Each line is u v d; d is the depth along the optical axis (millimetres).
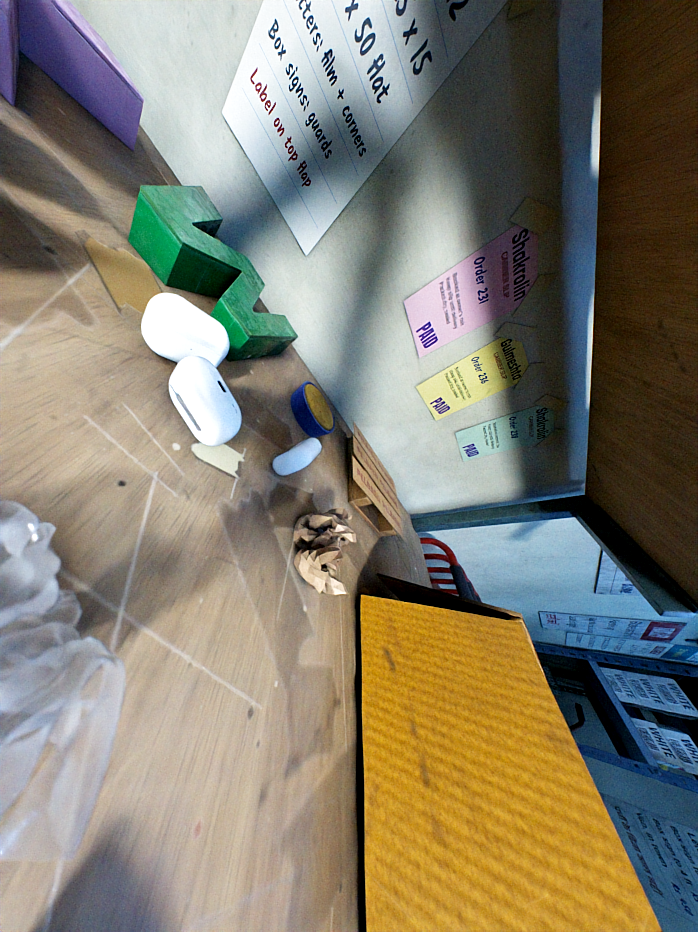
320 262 304
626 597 696
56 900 59
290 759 124
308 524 195
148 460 122
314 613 183
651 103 147
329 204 261
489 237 249
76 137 164
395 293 307
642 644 913
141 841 74
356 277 305
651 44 136
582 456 404
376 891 117
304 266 311
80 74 168
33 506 83
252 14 192
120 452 113
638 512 320
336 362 398
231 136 244
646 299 200
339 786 142
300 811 118
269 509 186
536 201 223
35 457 88
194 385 123
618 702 985
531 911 100
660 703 951
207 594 121
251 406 219
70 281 123
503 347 318
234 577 138
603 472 355
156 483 121
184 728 93
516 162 211
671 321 189
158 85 232
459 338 325
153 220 154
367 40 187
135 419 125
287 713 132
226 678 113
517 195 225
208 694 105
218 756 99
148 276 172
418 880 115
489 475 490
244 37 201
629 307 216
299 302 345
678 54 128
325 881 114
